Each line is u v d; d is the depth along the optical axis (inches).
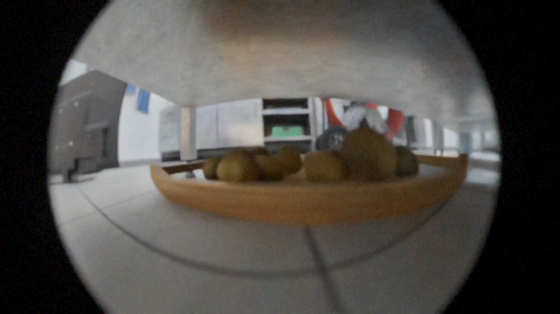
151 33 2.26
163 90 8.07
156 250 2.15
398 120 26.51
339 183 4.25
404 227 2.46
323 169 5.46
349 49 5.42
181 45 4.19
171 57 4.77
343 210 3.81
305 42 5.51
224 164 5.75
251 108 61.95
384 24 2.39
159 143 61.18
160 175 6.57
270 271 2.24
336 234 3.37
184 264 2.05
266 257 2.74
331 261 2.31
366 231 3.09
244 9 3.03
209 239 3.35
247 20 3.76
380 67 6.23
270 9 3.18
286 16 3.62
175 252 2.38
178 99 10.77
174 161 78.02
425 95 6.93
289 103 80.20
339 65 7.44
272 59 7.31
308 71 8.81
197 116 61.37
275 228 4.17
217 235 3.63
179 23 2.66
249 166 5.70
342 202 3.81
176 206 5.62
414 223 2.36
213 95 11.92
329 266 2.16
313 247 2.97
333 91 12.23
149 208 4.71
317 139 40.74
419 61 3.32
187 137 13.31
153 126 56.18
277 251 2.96
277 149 89.13
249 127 62.52
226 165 5.65
